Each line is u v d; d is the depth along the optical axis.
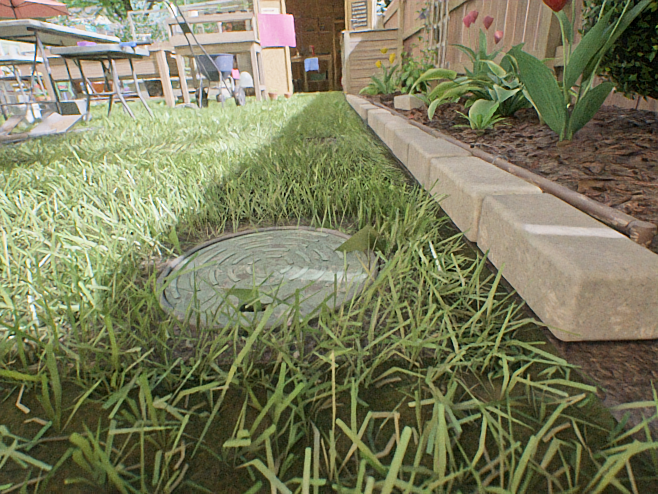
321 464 0.218
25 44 4.970
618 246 0.308
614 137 0.769
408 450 0.223
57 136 2.034
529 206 0.405
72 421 0.258
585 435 0.225
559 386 0.262
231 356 0.308
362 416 0.248
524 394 0.257
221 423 0.249
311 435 0.237
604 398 0.257
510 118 1.166
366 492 0.162
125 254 0.394
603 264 0.283
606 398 0.257
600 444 0.220
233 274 0.449
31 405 0.274
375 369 0.288
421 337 0.309
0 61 4.567
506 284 0.403
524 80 0.702
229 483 0.211
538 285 0.326
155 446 0.236
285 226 0.586
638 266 0.278
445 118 1.398
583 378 0.275
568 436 0.226
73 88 3.768
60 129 2.442
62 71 5.270
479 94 1.260
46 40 3.304
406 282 0.413
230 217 0.651
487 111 1.086
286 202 0.715
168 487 0.195
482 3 2.786
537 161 0.672
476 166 0.598
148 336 0.348
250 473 0.212
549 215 0.378
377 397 0.262
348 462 0.218
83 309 0.332
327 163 0.949
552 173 0.600
